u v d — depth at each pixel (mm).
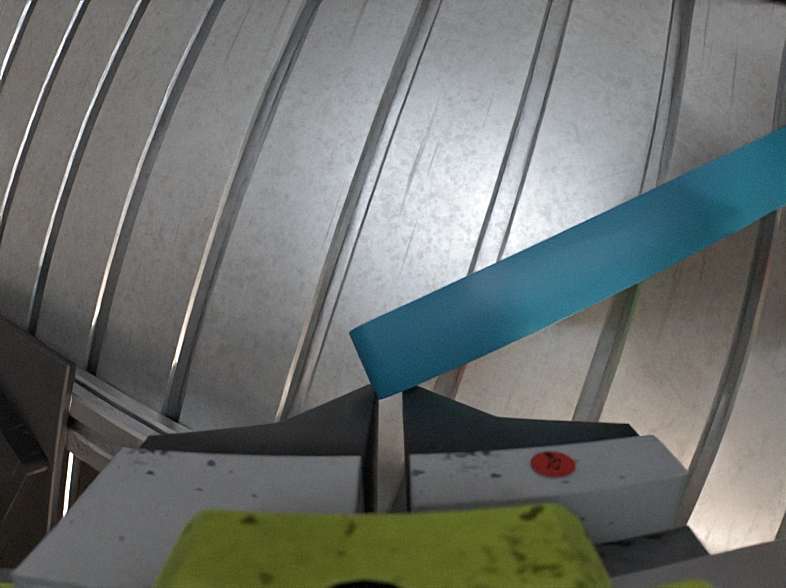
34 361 181
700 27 172
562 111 182
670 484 53
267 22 208
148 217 213
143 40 222
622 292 186
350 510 52
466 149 188
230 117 208
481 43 189
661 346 171
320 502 54
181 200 210
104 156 221
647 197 103
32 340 183
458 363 109
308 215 198
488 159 186
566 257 105
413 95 193
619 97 178
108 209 219
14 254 232
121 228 218
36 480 172
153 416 199
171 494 54
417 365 110
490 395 182
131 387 211
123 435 177
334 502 54
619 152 177
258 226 202
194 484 56
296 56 217
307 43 203
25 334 185
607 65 179
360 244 194
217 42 212
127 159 218
